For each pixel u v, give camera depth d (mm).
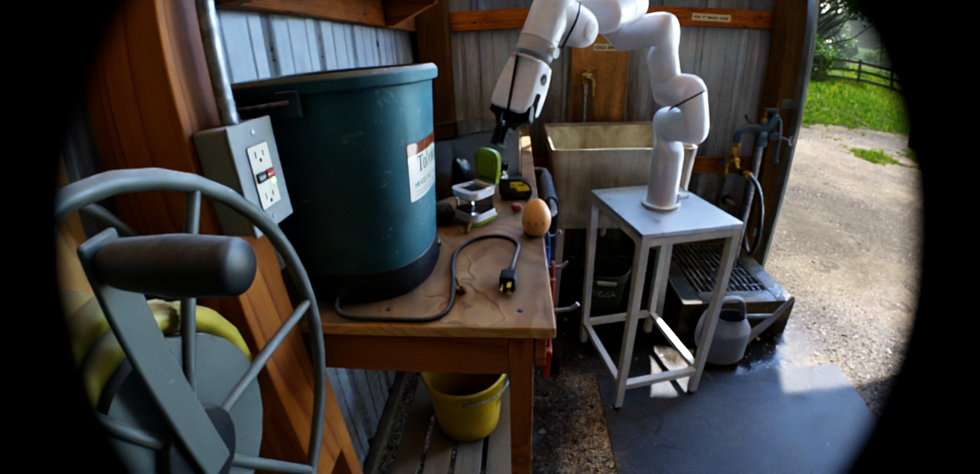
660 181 1181
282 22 784
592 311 1908
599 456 1210
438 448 950
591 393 1453
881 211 2830
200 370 245
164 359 197
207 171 369
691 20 1732
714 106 1927
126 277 150
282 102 430
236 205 283
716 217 1141
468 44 1897
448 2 1820
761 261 2007
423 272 630
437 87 1826
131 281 150
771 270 2152
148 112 337
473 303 580
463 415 901
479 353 574
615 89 1882
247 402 292
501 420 1022
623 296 2010
